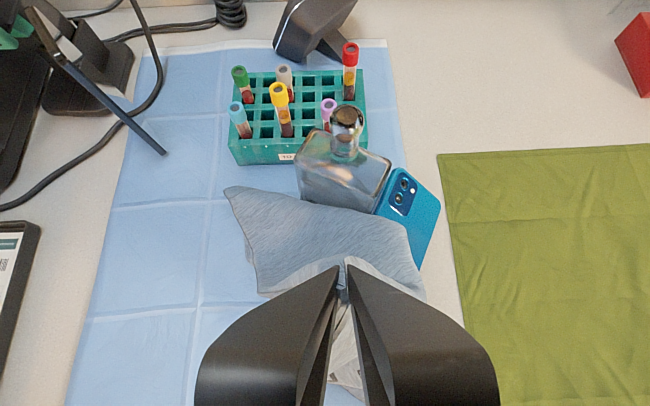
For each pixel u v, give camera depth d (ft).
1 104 1.291
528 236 1.231
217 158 1.357
